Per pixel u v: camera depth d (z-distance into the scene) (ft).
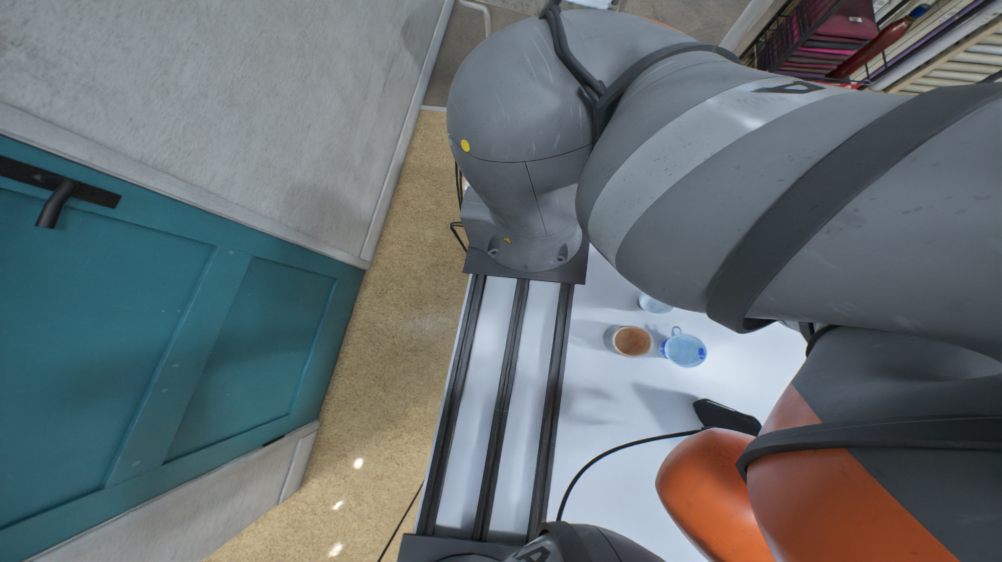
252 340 2.990
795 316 0.336
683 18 6.514
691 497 0.629
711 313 0.398
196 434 2.591
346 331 4.590
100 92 1.673
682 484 0.656
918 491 0.238
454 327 4.636
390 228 5.062
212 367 2.630
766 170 0.282
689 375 1.944
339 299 4.266
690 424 1.865
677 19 6.502
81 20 1.564
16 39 1.387
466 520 1.708
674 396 1.908
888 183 0.224
